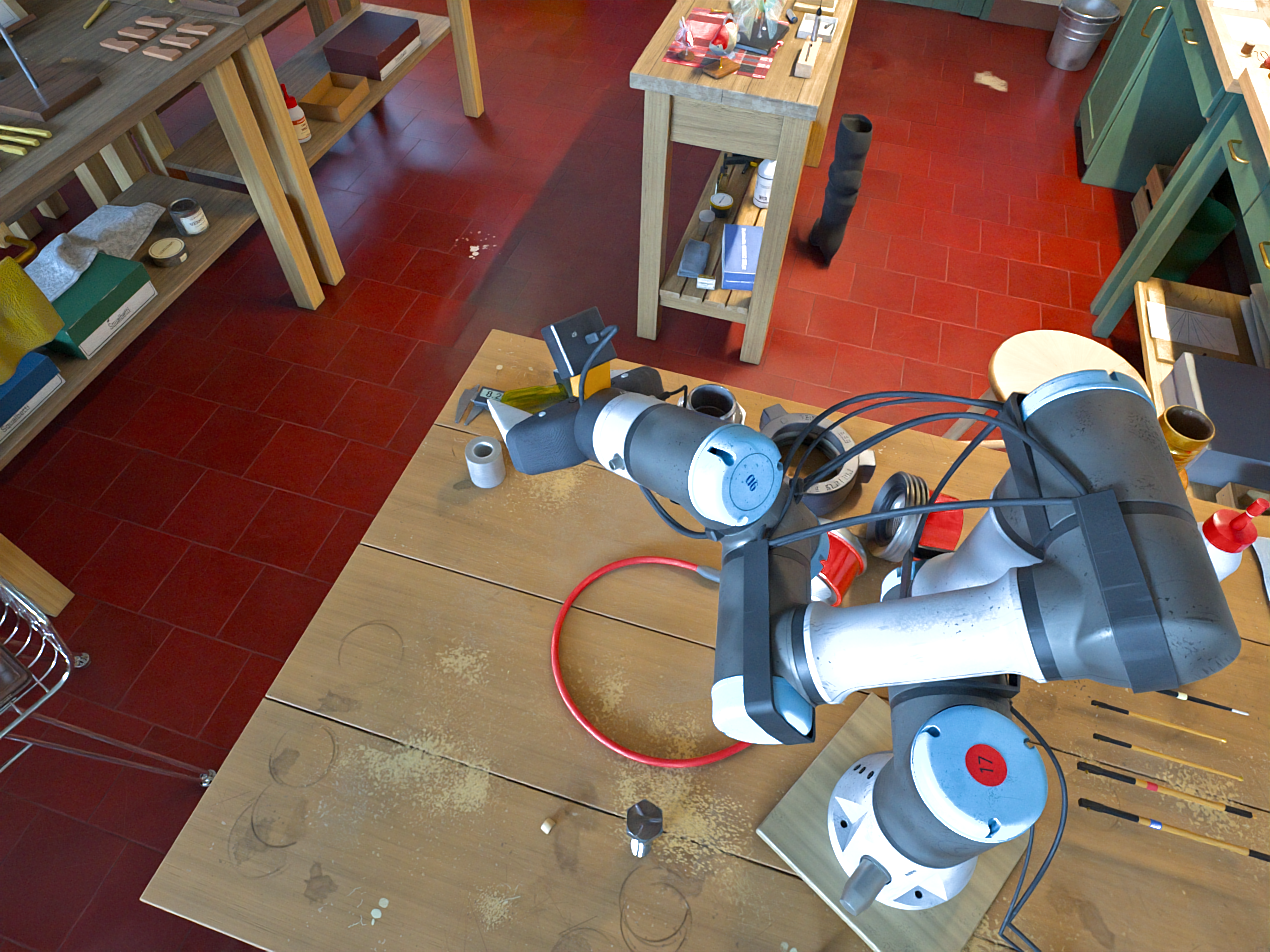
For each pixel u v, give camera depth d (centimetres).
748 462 46.8
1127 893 67.8
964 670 42.0
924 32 363.1
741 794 71.9
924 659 42.5
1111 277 235.1
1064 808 63.3
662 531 89.2
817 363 227.4
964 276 254.0
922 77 336.1
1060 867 68.9
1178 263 237.8
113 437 202.6
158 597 175.3
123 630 170.2
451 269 248.0
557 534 88.5
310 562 182.0
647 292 217.2
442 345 227.0
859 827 64.2
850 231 266.9
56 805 148.1
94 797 149.2
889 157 296.3
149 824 146.6
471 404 100.0
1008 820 50.8
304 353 223.3
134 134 216.4
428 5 364.0
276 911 65.0
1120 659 36.8
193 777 147.5
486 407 99.1
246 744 73.2
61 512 188.1
